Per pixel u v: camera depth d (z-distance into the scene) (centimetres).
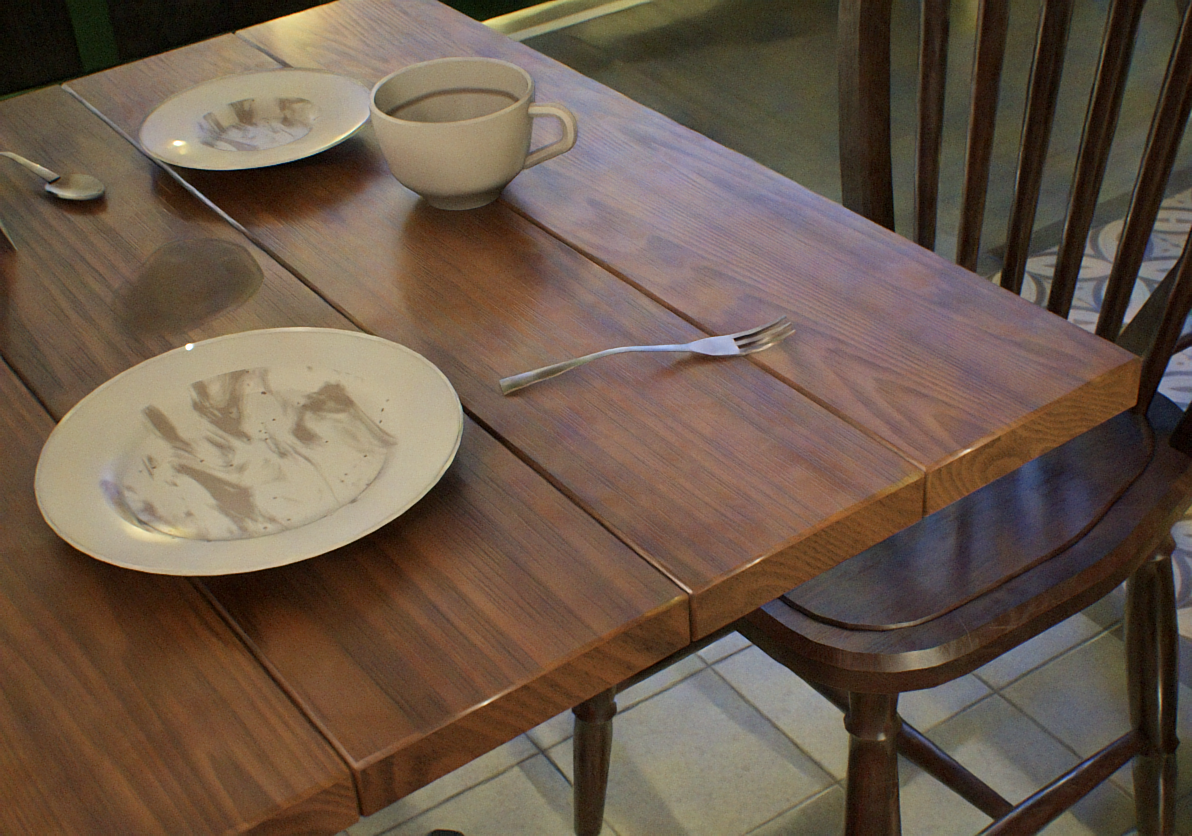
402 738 65.3
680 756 168.2
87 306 94.0
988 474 79.7
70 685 69.0
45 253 99.5
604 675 70.1
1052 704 170.6
